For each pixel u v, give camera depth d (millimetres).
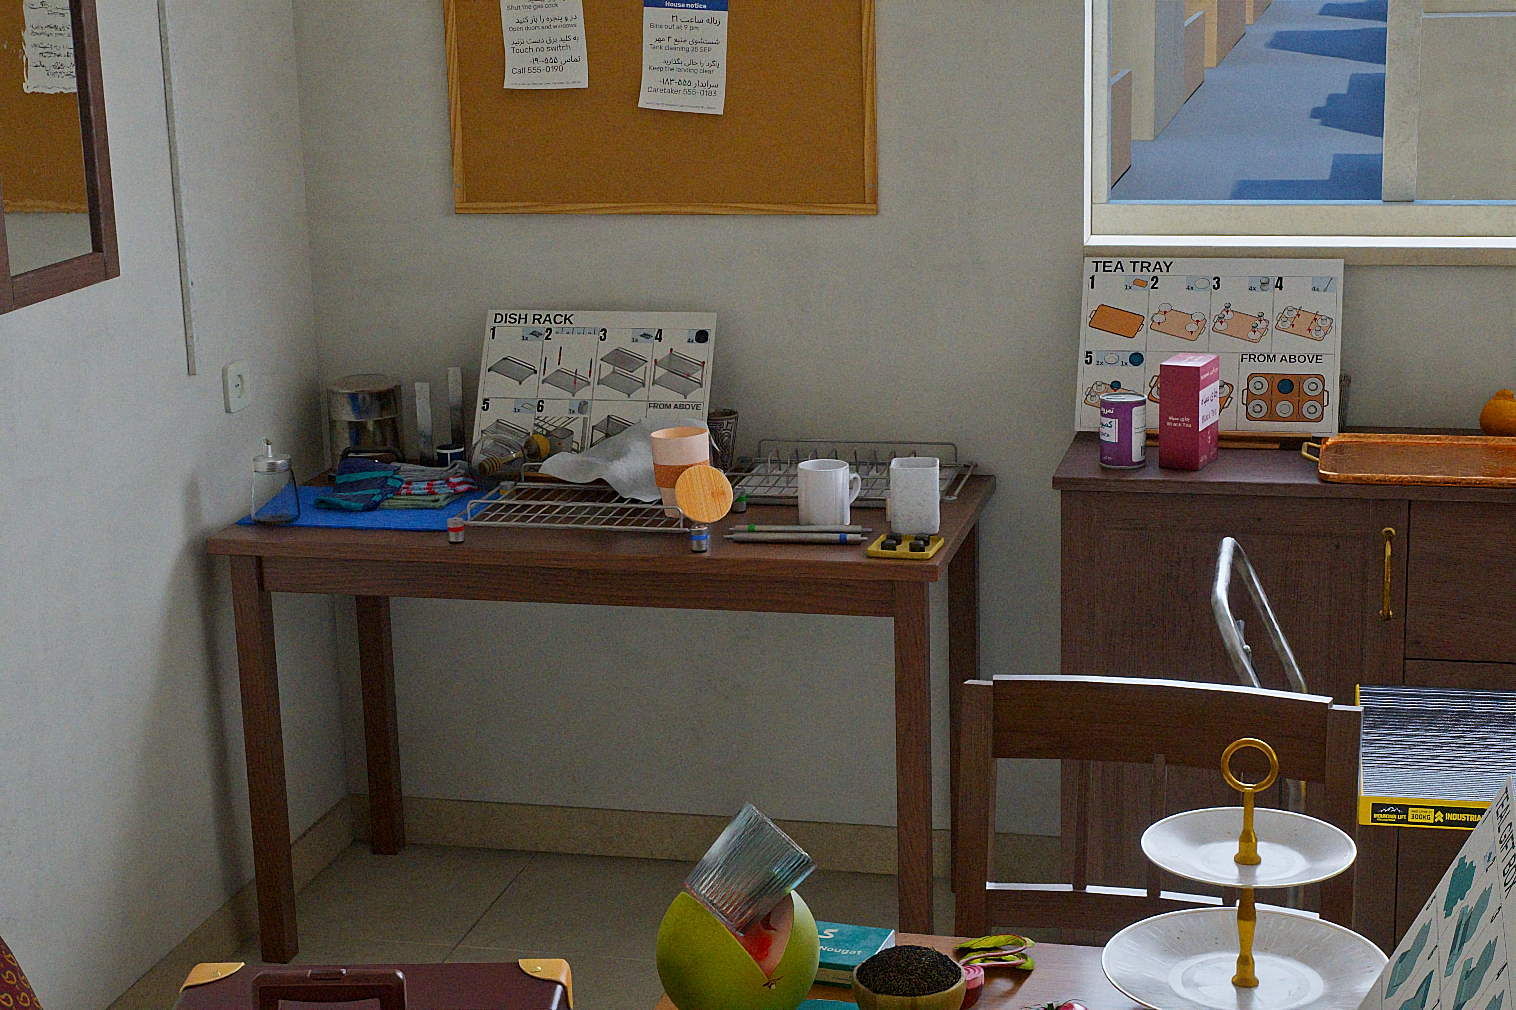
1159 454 3947
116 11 3862
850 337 4381
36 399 3666
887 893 4509
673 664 4608
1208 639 3937
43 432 3688
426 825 4796
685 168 4366
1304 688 3551
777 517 4123
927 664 3905
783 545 3949
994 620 4442
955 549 3971
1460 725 3384
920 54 4234
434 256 4527
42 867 3724
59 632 3751
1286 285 4127
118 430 3907
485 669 4701
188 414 4135
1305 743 2662
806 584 3913
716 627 4571
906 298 4340
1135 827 4040
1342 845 2267
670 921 2251
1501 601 3814
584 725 4680
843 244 4344
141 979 4026
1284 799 3970
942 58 4227
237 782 4357
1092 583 3958
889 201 4307
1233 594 3910
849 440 4407
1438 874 3939
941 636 4473
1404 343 4160
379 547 4027
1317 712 2648
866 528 3995
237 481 4321
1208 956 2356
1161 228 4308
